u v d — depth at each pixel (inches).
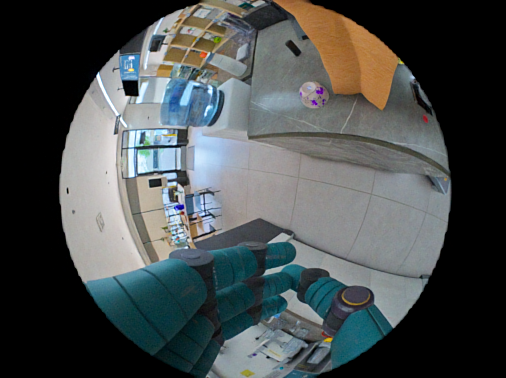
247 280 3.56
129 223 108.48
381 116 5.82
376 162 16.68
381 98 4.05
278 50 11.05
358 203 33.90
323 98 9.46
